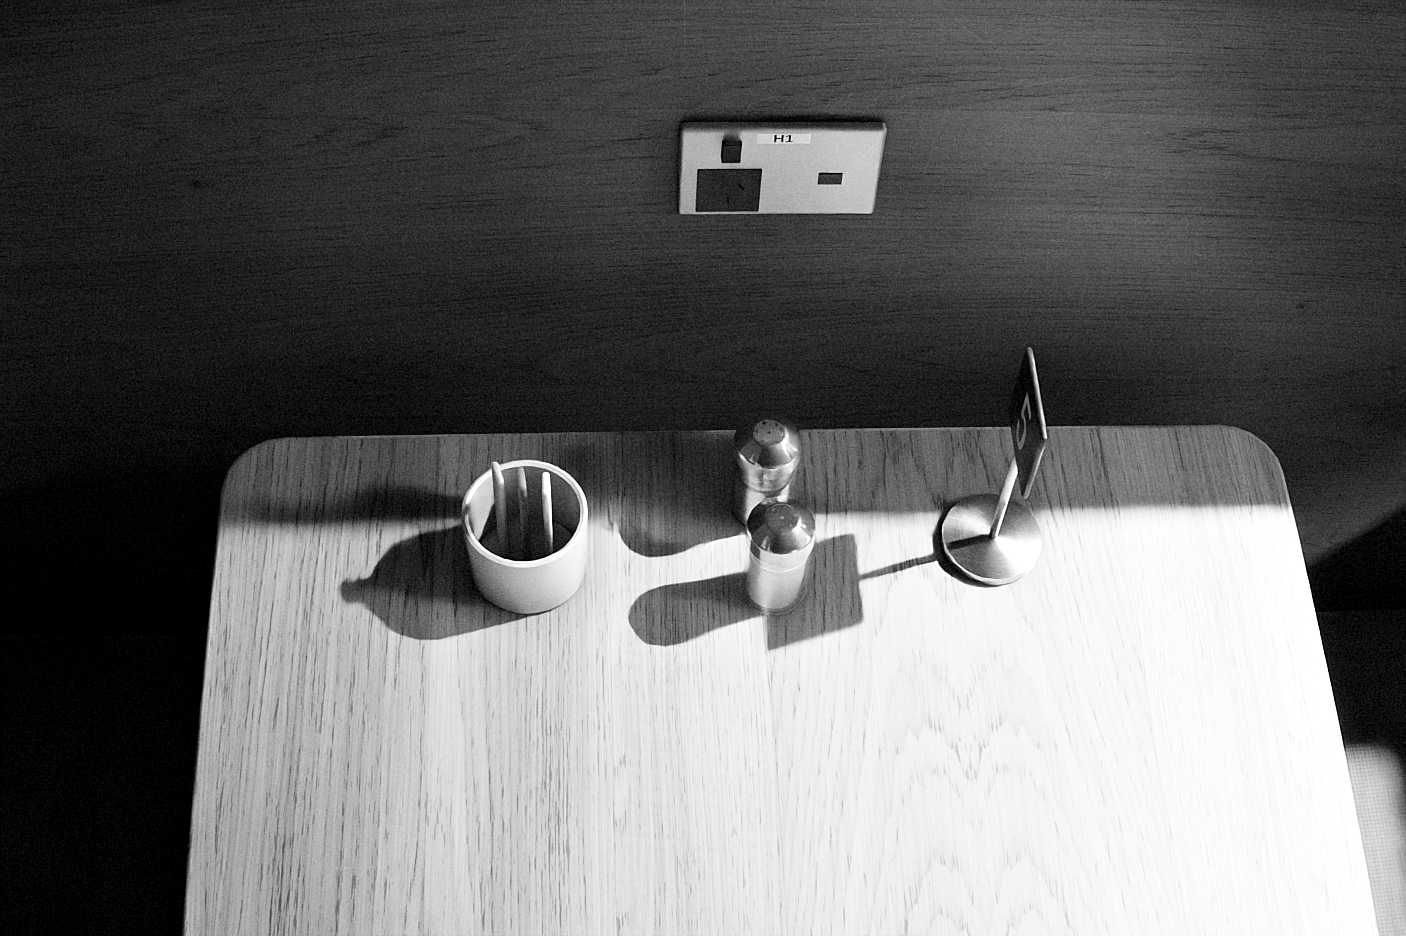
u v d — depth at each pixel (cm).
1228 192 112.0
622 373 125.8
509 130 105.9
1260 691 114.7
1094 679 115.0
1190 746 112.6
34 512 137.6
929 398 129.4
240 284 116.4
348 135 105.6
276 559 118.2
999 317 122.0
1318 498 142.2
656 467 122.6
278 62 100.5
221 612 116.0
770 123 105.8
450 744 111.7
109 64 99.7
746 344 123.6
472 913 105.9
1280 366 127.4
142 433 129.5
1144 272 118.4
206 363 123.1
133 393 125.5
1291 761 112.1
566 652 115.2
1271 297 120.8
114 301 117.1
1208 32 100.6
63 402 126.0
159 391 125.5
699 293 119.0
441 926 105.4
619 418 130.2
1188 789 111.1
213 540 141.8
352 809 109.2
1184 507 122.0
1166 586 118.7
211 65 100.3
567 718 112.8
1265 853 108.8
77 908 132.8
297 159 107.1
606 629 116.2
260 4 96.8
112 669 144.5
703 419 130.6
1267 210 113.4
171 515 138.6
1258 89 104.4
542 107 104.5
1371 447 136.4
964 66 102.7
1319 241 116.0
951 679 114.8
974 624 117.0
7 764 138.8
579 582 117.0
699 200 110.3
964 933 106.0
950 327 122.8
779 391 128.2
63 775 138.5
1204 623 117.3
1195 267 118.1
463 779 110.5
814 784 110.9
